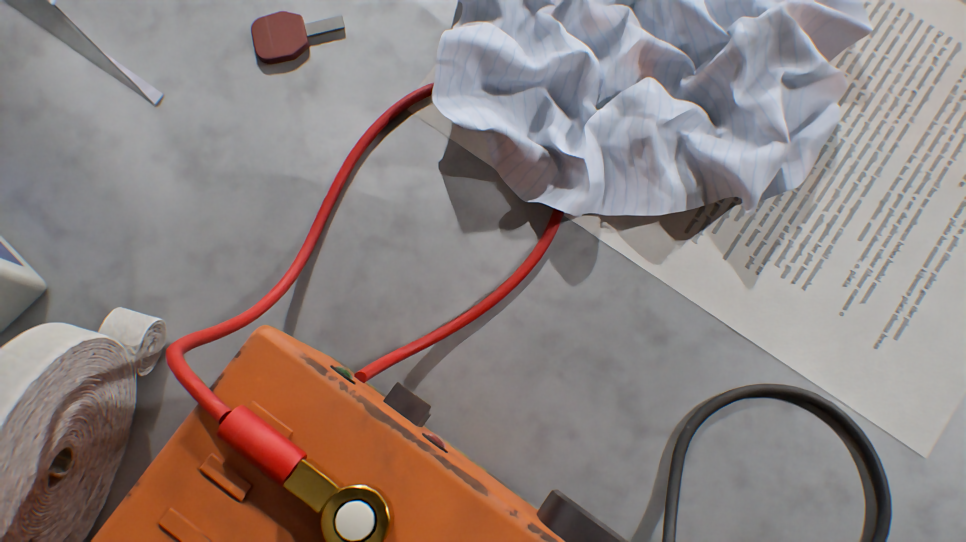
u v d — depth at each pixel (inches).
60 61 17.39
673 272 16.32
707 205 16.59
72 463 13.82
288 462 10.15
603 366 15.96
